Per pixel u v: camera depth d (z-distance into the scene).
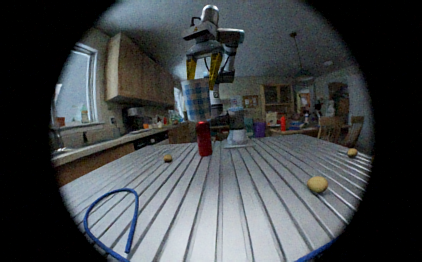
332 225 0.066
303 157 0.291
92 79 0.659
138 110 1.056
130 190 0.206
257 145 0.501
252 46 1.493
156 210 0.160
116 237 0.085
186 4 0.627
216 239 0.107
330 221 0.073
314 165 0.228
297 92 3.945
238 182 0.238
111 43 0.680
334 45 0.839
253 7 0.673
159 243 0.095
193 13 0.768
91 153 0.368
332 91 2.475
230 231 0.116
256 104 3.242
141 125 1.461
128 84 0.920
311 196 0.136
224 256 0.080
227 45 0.339
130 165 0.379
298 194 0.155
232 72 0.457
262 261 0.065
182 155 0.473
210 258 0.079
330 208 0.095
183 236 0.111
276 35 1.108
